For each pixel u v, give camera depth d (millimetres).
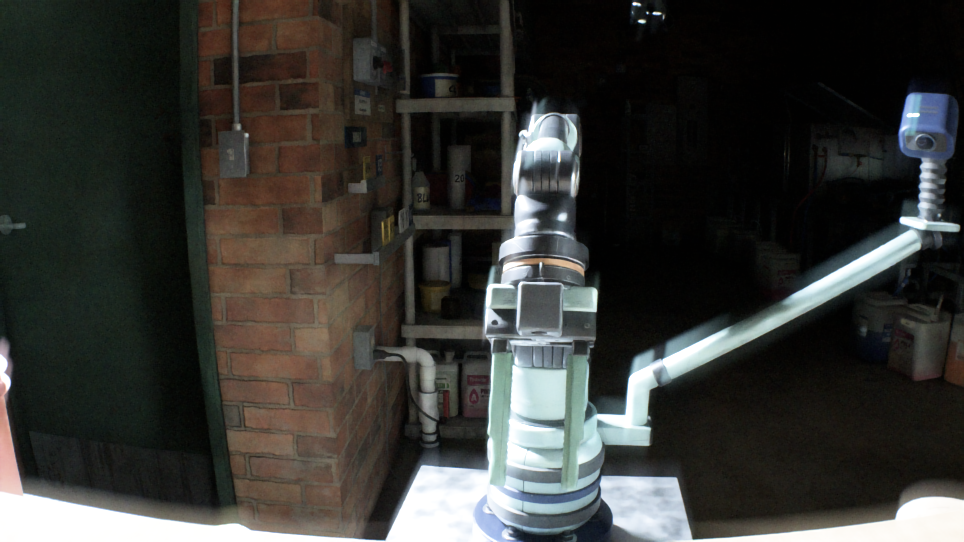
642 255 6838
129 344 1921
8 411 1975
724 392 3117
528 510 735
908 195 3781
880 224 3969
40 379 1995
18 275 1924
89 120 1788
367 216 2090
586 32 7461
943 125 569
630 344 3924
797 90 5348
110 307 1903
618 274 5914
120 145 1793
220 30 1543
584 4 7393
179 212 1814
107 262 1873
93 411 1991
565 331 483
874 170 4817
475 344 3133
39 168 1839
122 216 1837
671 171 7685
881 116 5310
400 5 2384
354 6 1848
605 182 7802
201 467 1980
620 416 805
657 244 7526
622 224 7220
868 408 2785
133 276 1872
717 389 3161
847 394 2973
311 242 1629
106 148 1800
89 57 1749
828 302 4562
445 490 952
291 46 1535
